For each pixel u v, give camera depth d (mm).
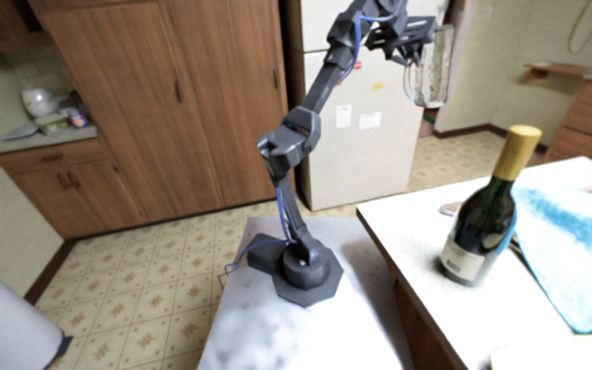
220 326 636
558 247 541
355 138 1726
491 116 2882
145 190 1834
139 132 1608
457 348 412
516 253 547
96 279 1713
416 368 816
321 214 2033
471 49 2403
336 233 857
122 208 1875
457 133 2900
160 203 1918
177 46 1411
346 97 1554
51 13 1232
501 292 481
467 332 430
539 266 501
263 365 557
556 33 2172
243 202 2084
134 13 1288
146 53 1390
